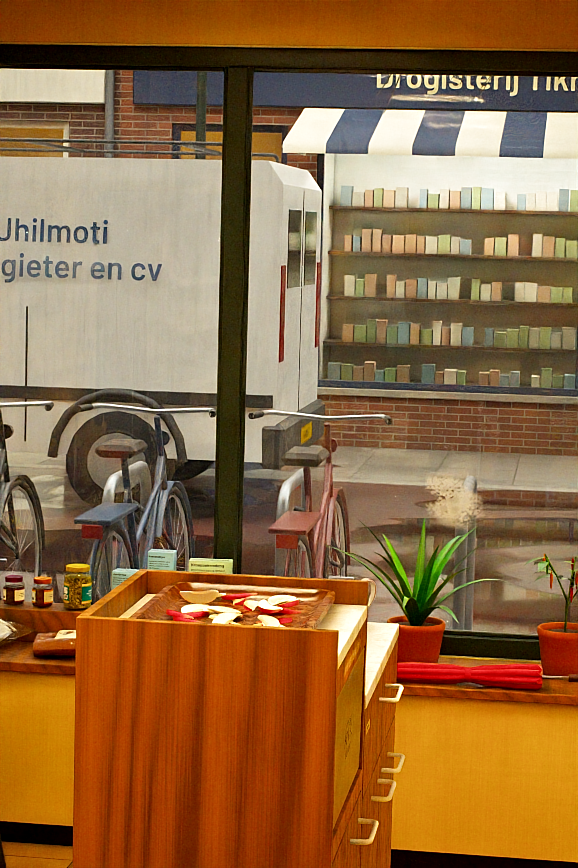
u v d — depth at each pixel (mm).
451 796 5424
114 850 3298
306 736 3229
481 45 5579
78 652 3272
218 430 5842
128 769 3280
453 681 5406
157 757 3271
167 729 3263
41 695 5568
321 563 7744
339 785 3370
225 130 5748
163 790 3275
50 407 7919
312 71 5693
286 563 6860
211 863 3276
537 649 5756
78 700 3281
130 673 3263
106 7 5724
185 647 3244
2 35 5778
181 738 3261
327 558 7913
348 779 3519
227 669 3237
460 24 5582
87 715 3281
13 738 5593
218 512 5856
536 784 5386
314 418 7974
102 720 3278
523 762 5385
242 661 3232
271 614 3495
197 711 3252
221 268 5791
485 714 5387
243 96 5717
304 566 7274
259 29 5666
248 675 3233
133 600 3620
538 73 5600
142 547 8301
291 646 3218
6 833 5658
